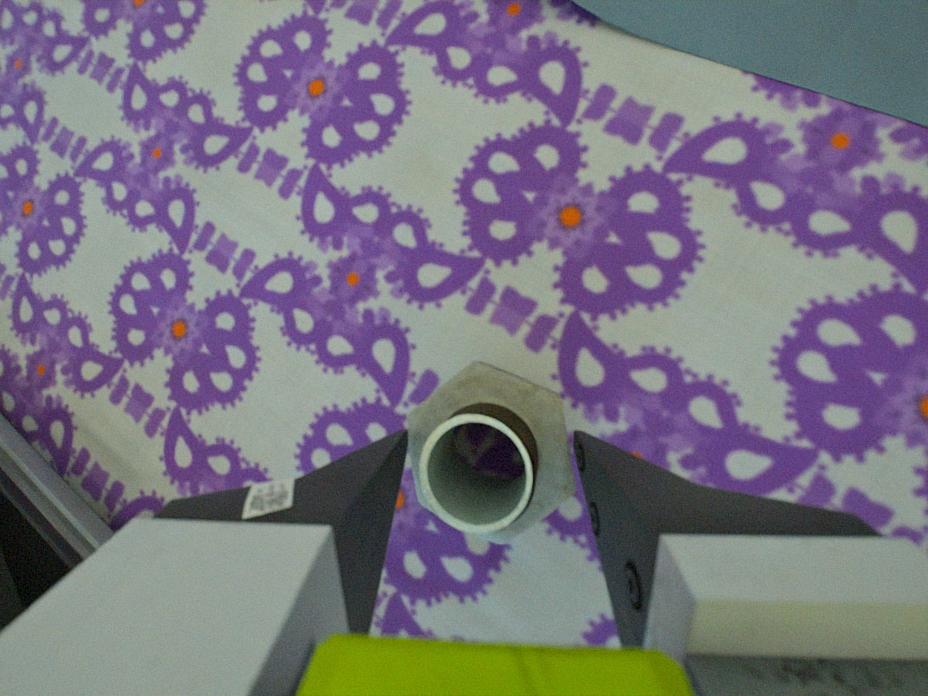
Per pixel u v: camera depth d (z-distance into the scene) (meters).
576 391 0.157
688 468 0.147
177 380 0.200
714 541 0.059
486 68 0.175
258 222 0.196
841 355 0.138
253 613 0.051
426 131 0.180
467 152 0.175
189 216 0.206
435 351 0.171
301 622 0.055
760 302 0.145
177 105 0.213
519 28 0.173
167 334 0.203
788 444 0.140
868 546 0.057
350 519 0.074
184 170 0.209
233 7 0.210
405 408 0.172
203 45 0.212
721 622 0.051
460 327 0.170
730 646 0.052
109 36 0.229
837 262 0.141
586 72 0.165
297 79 0.197
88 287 0.218
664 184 0.156
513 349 0.164
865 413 0.136
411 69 0.183
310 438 0.181
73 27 0.236
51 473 0.209
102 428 0.209
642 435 0.151
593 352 0.157
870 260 0.138
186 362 0.200
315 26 0.197
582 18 0.167
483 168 0.172
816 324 0.141
